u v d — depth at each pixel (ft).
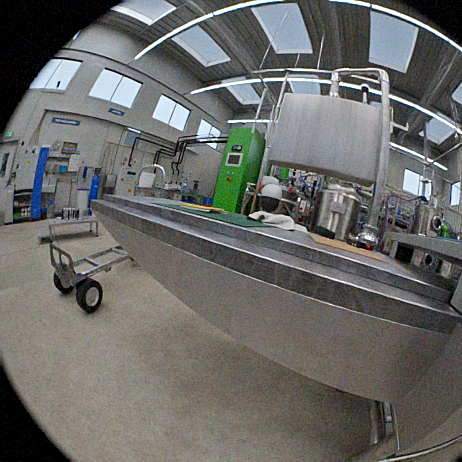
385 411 1.968
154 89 12.176
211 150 26.373
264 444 1.507
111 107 9.036
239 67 14.270
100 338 2.321
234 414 1.986
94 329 2.424
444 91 5.286
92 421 0.725
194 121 20.383
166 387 2.091
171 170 20.657
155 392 1.902
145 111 13.007
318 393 2.632
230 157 9.511
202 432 1.514
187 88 16.076
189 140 18.116
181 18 4.265
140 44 5.932
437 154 16.536
